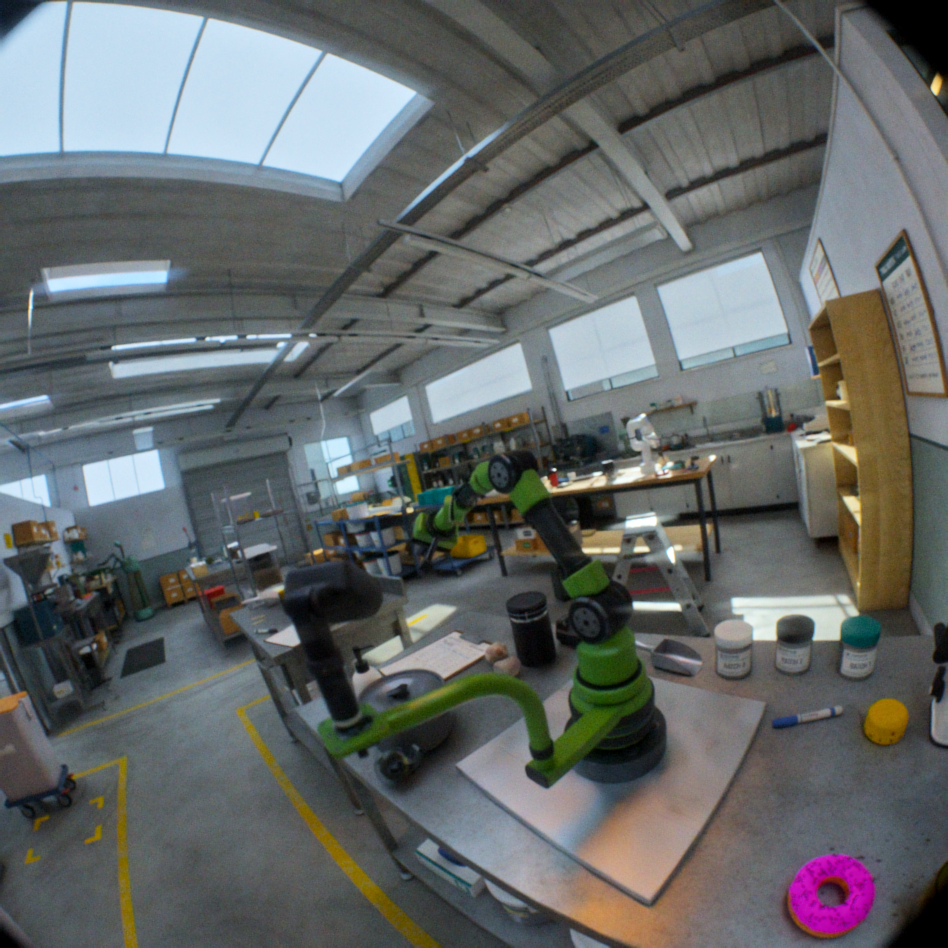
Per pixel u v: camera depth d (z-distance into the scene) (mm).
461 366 7354
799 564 2292
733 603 2208
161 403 5141
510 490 586
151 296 2706
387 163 2304
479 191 2900
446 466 7508
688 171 2685
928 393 860
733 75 1355
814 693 455
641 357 4931
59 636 2199
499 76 1584
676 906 238
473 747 659
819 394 3263
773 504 3579
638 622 2450
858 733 325
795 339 3343
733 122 1887
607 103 1866
